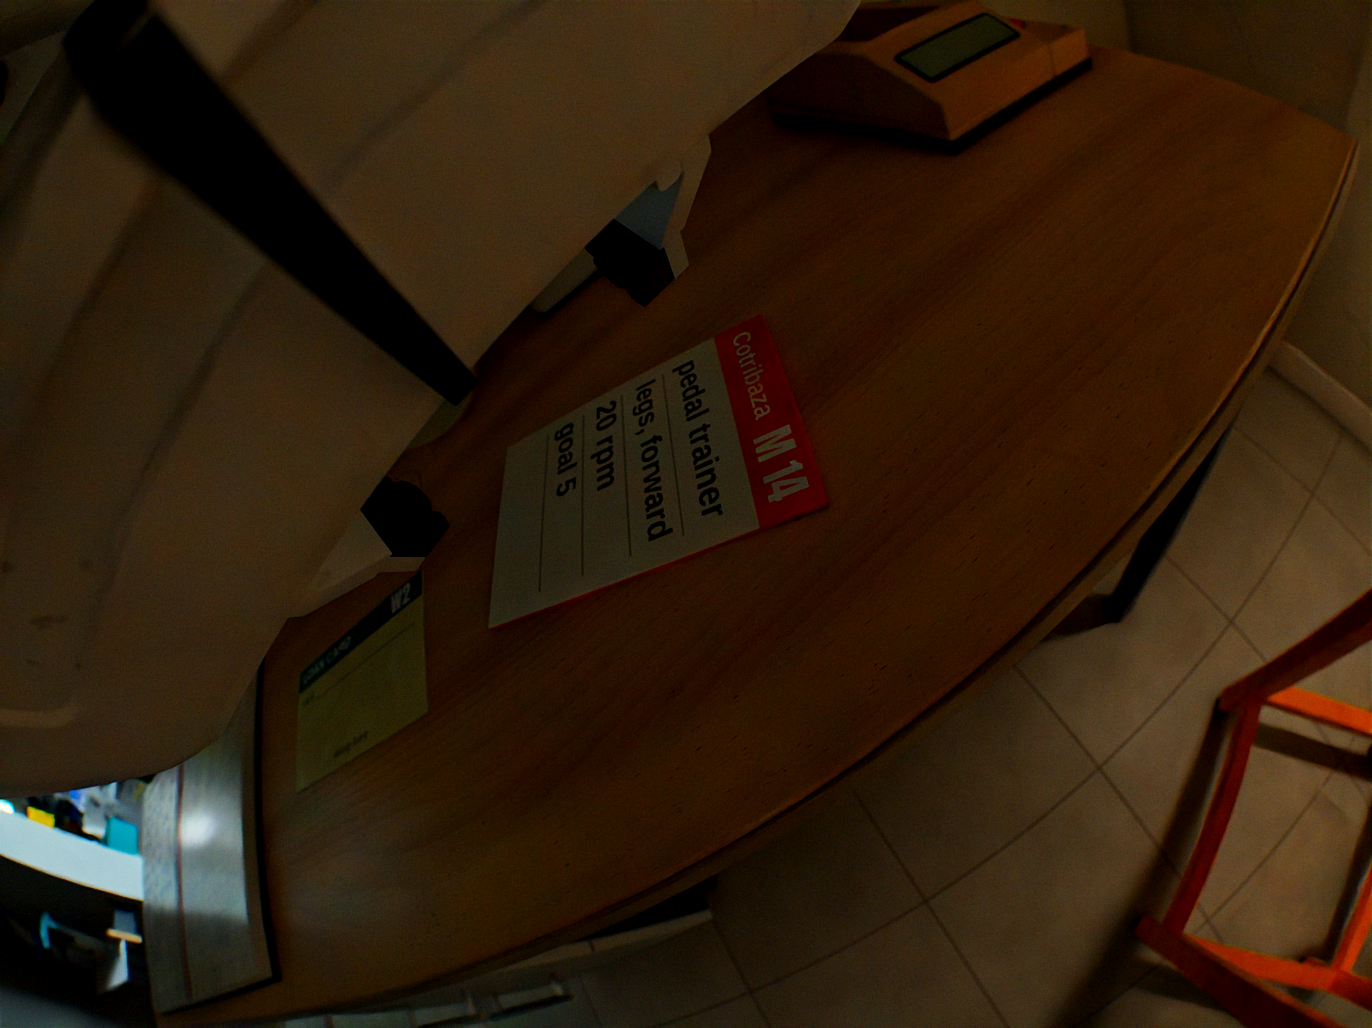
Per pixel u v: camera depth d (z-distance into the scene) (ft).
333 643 0.962
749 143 1.102
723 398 0.694
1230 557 1.926
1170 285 0.428
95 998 2.549
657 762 0.507
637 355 0.863
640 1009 2.379
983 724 2.370
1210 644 1.838
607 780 0.524
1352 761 1.016
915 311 0.612
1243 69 1.003
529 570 0.727
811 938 2.231
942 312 0.589
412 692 0.746
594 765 0.540
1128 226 0.489
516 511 0.808
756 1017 2.097
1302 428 1.814
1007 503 0.448
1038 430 0.461
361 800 0.702
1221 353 0.367
